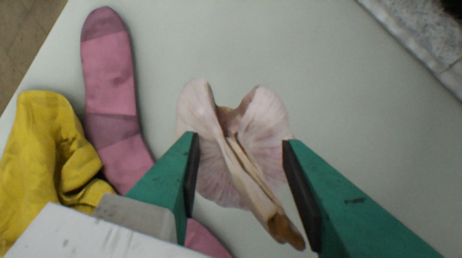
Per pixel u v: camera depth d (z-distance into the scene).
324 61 0.200
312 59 0.203
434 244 0.188
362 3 0.185
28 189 0.249
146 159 0.253
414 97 0.182
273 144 0.088
